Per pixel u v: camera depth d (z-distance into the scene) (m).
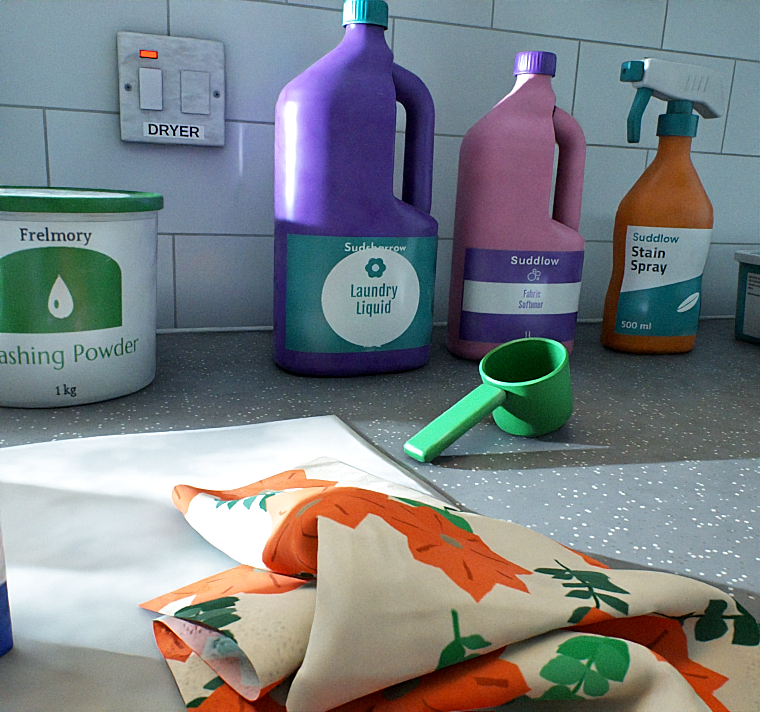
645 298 0.662
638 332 0.669
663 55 0.767
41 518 0.318
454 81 0.701
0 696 0.213
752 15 0.790
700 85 0.634
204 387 0.515
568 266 0.611
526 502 0.358
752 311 0.738
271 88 0.648
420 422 0.465
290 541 0.236
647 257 0.653
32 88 0.589
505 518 0.341
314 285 0.532
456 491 0.367
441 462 0.403
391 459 0.403
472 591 0.210
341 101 0.503
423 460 0.394
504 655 0.209
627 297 0.665
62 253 0.434
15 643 0.236
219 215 0.661
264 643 0.206
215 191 0.654
